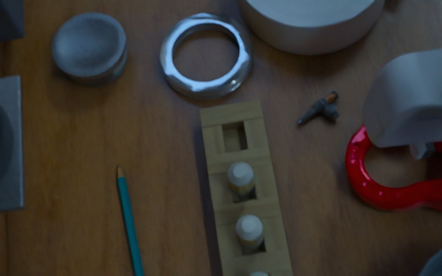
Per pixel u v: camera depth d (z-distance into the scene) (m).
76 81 0.742
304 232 0.662
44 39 0.777
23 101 0.748
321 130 0.702
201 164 0.700
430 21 0.741
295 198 0.677
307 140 0.700
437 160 0.679
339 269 0.645
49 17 0.788
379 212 0.663
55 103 0.743
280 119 0.711
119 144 0.717
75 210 0.693
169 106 0.729
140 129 0.722
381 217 0.661
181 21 0.751
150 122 0.724
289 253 0.656
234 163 0.638
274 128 0.708
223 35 0.757
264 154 0.672
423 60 0.560
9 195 0.378
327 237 0.658
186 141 0.711
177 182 0.695
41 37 0.779
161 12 0.777
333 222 0.664
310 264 0.650
